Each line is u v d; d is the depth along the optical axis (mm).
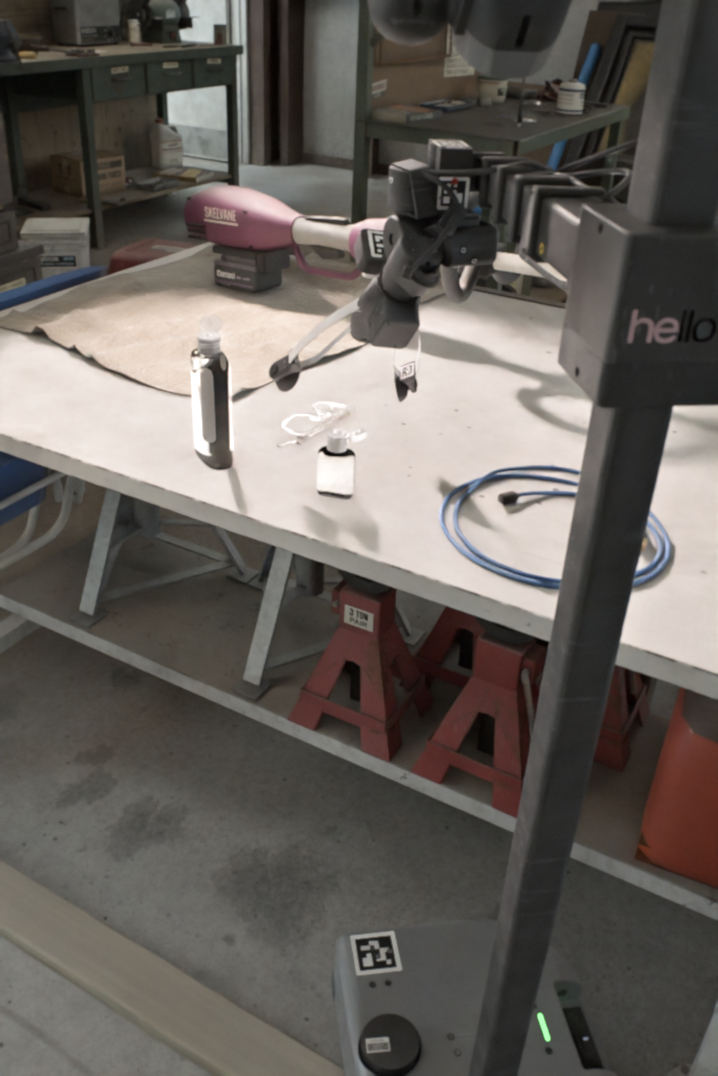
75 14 4751
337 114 6872
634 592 970
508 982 833
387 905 1544
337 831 1672
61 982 1402
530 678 1366
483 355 1543
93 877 1566
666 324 507
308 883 1575
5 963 1424
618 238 491
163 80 4906
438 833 1678
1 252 2477
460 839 1668
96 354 1439
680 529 1084
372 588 1445
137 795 1724
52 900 1480
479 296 1819
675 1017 1392
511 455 1230
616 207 531
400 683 1661
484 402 1376
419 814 1714
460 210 906
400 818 1704
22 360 1446
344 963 1235
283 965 1443
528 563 1009
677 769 1246
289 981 1420
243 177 6601
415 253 918
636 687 1562
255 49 6596
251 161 7006
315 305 1723
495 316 1718
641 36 5504
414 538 1043
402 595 2306
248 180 6518
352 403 1354
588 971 1453
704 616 938
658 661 885
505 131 2955
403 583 998
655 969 1460
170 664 1687
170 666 1682
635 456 568
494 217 857
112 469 1153
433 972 1224
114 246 4923
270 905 1535
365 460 1201
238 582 1917
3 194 2428
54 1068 1291
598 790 1468
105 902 1526
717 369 526
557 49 5945
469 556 1008
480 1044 915
